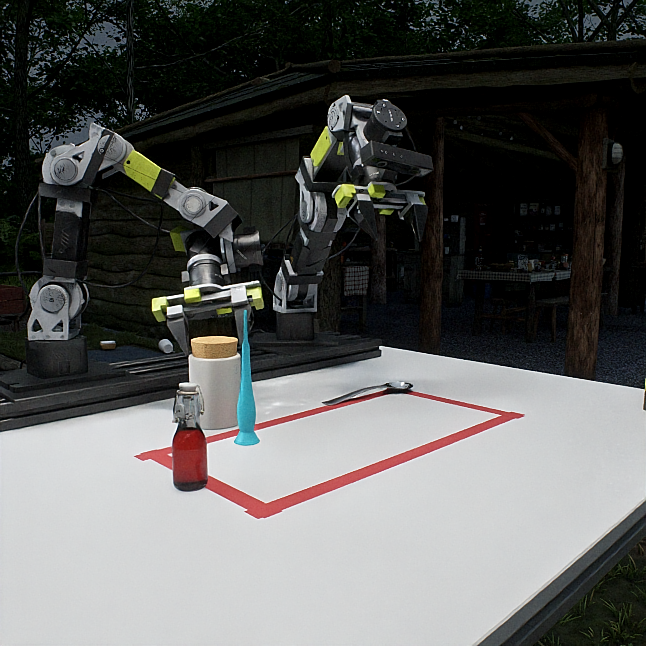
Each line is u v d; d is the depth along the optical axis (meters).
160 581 0.496
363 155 0.941
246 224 5.355
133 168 0.945
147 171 0.948
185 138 5.682
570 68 4.116
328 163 1.138
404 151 0.963
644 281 9.480
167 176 0.951
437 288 5.778
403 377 1.232
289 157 4.980
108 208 7.220
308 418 0.952
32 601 0.463
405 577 0.505
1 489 0.670
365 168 0.998
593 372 4.588
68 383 0.954
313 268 1.282
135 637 0.424
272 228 5.118
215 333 5.939
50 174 0.938
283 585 0.493
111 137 0.928
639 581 1.992
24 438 0.842
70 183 0.932
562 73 4.129
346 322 8.244
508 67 4.170
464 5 21.912
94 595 0.473
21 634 0.422
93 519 0.603
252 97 4.963
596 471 0.735
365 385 1.165
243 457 0.782
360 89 4.382
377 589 0.488
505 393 1.109
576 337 4.562
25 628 0.429
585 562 0.549
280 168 5.067
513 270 6.905
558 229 10.886
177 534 0.576
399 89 4.334
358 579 0.502
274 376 1.220
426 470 0.741
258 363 1.189
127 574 0.505
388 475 0.725
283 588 0.488
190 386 0.665
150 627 0.435
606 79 4.084
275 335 1.390
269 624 0.441
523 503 0.647
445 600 0.472
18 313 5.768
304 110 4.964
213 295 0.944
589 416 0.965
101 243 7.410
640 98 4.912
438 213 5.689
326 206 1.162
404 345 6.539
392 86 4.340
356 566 0.523
